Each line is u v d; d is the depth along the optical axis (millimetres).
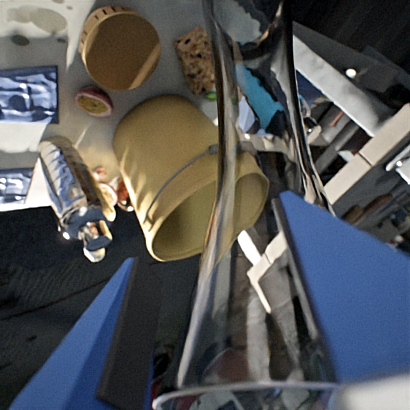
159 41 470
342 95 652
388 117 593
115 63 461
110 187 701
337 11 1438
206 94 659
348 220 838
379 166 639
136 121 574
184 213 723
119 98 563
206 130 549
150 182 515
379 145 589
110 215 499
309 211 53
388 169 640
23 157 556
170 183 489
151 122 559
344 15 1484
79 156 546
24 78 444
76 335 58
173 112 568
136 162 549
